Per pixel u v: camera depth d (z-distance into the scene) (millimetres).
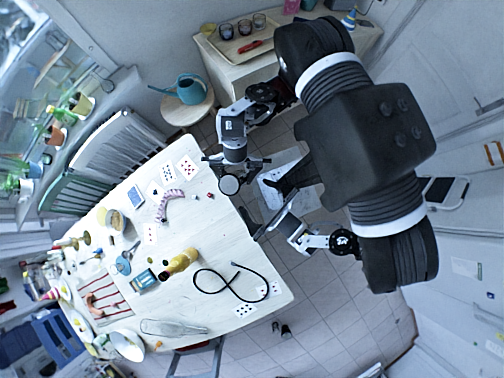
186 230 586
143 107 890
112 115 714
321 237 359
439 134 817
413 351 933
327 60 150
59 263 537
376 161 113
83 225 578
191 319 533
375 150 113
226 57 614
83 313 498
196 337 519
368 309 1183
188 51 736
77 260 549
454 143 669
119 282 546
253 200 1335
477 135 467
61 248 452
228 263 570
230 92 748
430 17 385
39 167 495
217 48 624
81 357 750
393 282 129
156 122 1095
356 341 1124
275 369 1089
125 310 521
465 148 595
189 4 480
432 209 744
